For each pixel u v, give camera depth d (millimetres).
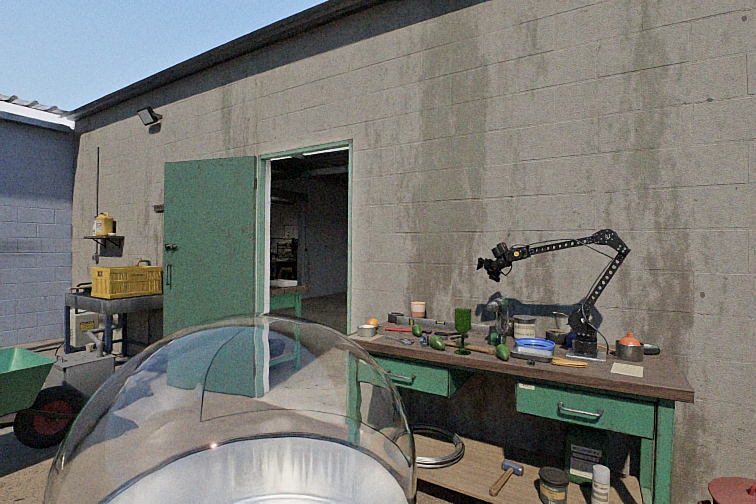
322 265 10049
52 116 4929
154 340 4022
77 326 4143
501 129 2150
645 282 1792
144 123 3991
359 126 2653
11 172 4569
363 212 2633
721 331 1641
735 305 1616
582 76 1934
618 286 1851
